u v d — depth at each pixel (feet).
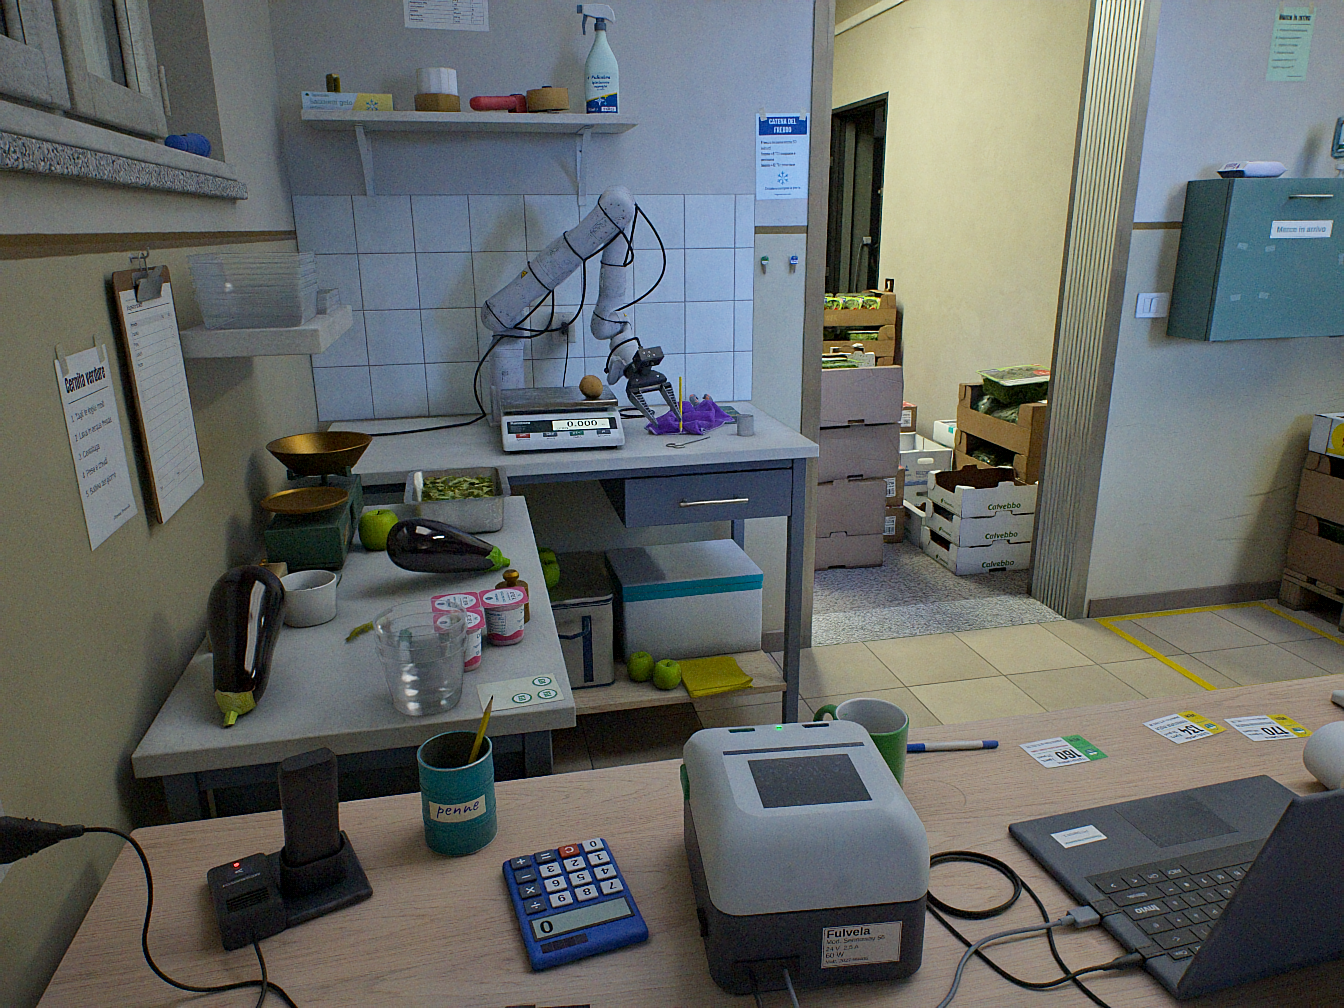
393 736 3.608
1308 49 9.536
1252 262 9.382
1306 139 9.820
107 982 2.555
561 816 3.253
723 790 2.542
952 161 16.668
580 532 9.315
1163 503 10.729
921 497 14.646
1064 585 10.904
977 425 13.819
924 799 3.329
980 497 12.017
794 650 7.986
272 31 7.557
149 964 2.433
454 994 2.503
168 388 4.199
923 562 12.780
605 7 7.682
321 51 7.670
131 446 3.825
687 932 2.714
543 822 3.221
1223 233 9.260
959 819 3.216
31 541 2.918
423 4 7.730
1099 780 3.433
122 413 3.752
